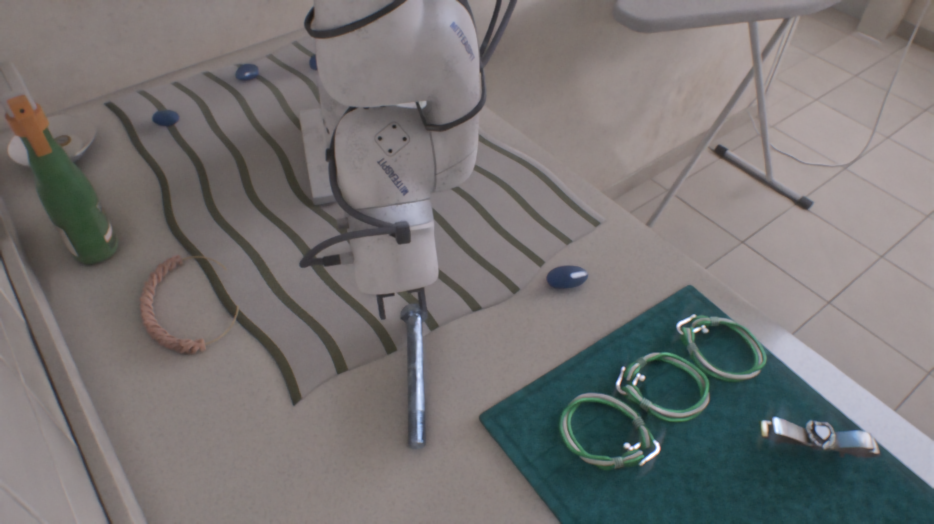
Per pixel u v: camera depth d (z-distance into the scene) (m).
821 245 2.075
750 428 0.614
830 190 2.255
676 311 0.707
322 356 0.665
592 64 1.686
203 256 0.754
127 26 0.935
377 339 0.680
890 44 2.943
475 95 0.537
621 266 0.756
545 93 1.637
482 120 0.941
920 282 1.976
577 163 1.931
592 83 1.737
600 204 0.826
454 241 0.777
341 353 0.667
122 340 0.675
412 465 0.590
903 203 2.216
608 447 0.600
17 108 0.577
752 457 0.595
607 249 0.774
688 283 0.740
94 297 0.712
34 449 0.395
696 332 0.689
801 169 2.328
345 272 0.742
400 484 0.577
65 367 0.582
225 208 0.809
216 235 0.777
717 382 0.648
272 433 0.608
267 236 0.778
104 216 0.727
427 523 0.555
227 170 0.857
